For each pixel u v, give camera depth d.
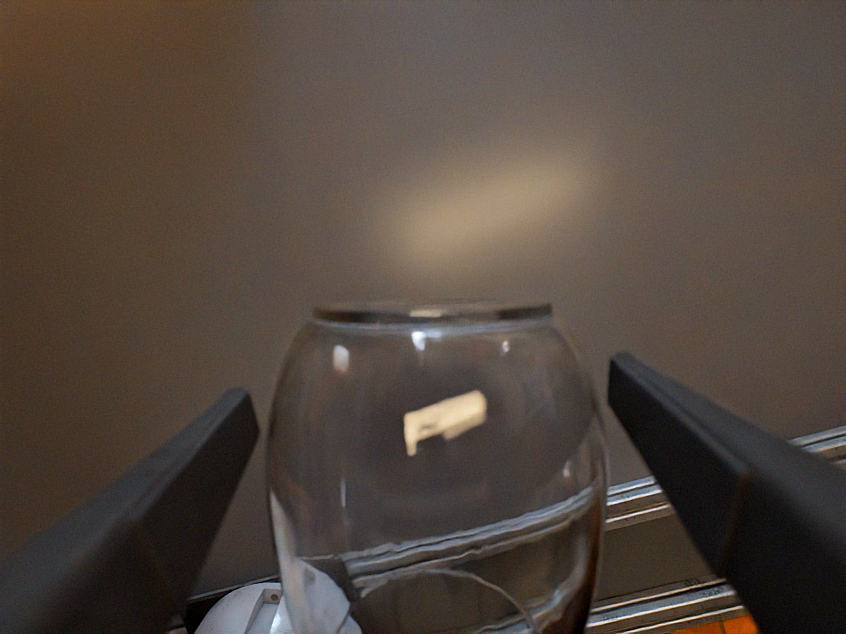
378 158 0.459
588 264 0.455
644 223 0.446
